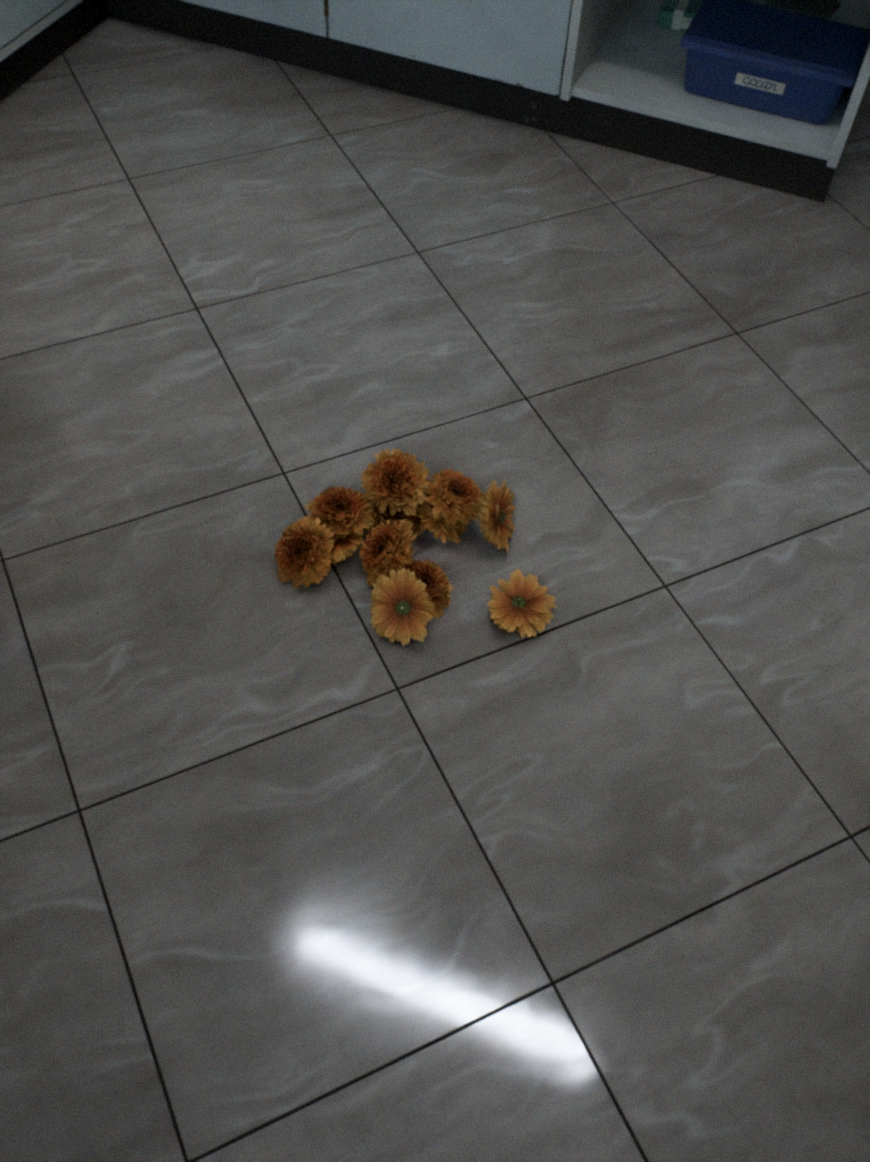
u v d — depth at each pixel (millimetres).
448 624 1457
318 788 1303
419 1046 1132
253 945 1187
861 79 1857
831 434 1709
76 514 1543
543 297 1883
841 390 1772
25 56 2204
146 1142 1066
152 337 1776
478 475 1623
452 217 2012
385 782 1312
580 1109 1102
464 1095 1105
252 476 1601
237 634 1432
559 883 1245
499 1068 1122
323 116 2200
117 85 2236
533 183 2090
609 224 2020
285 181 2057
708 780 1333
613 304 1880
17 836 1250
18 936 1181
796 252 1994
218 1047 1122
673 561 1539
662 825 1294
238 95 2234
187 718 1353
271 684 1388
